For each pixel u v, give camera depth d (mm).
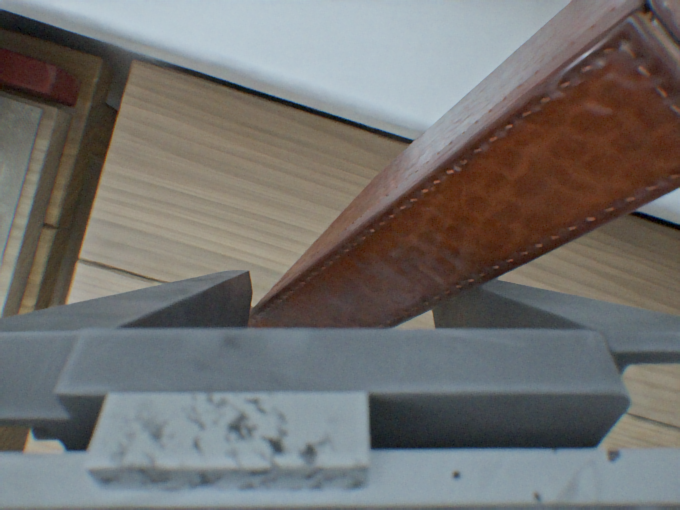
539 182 83
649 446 450
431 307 113
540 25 253
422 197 96
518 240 92
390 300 118
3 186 412
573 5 134
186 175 411
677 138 70
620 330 57
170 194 411
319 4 245
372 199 137
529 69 96
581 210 82
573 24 99
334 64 247
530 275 435
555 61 79
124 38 246
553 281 436
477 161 86
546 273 436
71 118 438
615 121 72
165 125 408
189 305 87
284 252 420
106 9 239
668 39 69
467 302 113
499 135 82
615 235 438
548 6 253
